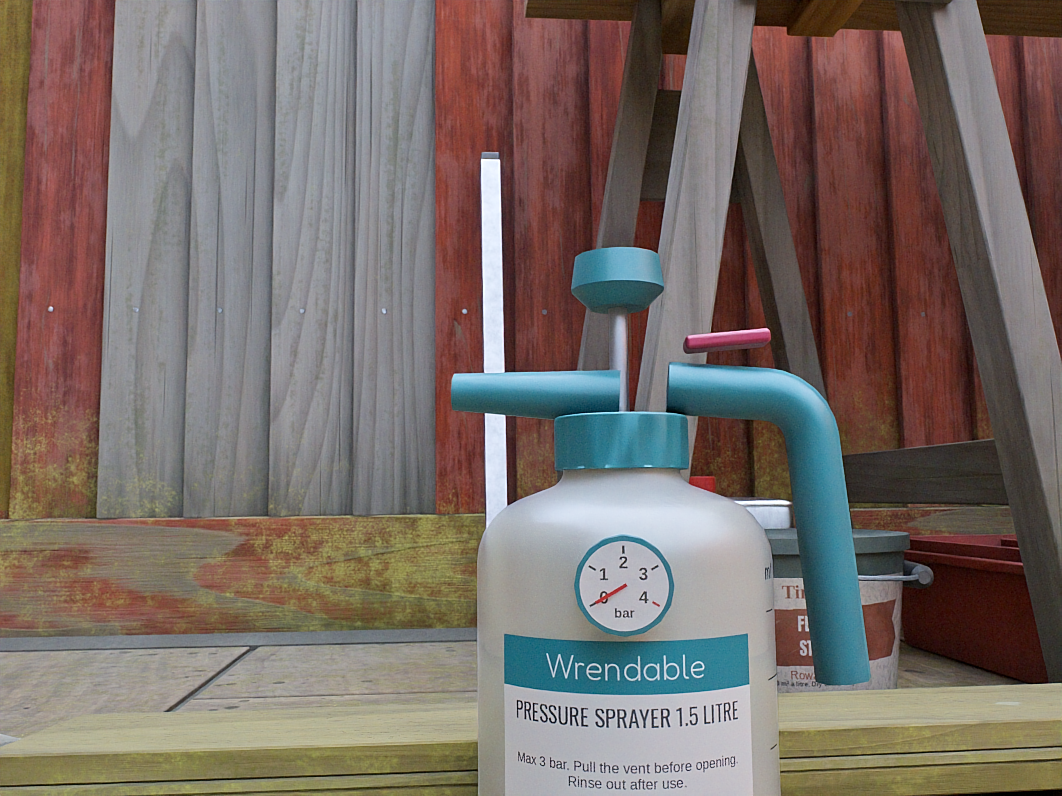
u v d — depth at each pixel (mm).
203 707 791
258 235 1207
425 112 1245
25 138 1194
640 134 1053
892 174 1280
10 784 435
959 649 952
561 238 1239
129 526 1147
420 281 1220
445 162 1228
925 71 682
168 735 481
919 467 835
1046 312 646
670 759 329
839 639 374
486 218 1162
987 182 652
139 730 498
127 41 1207
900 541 701
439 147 1228
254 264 1202
